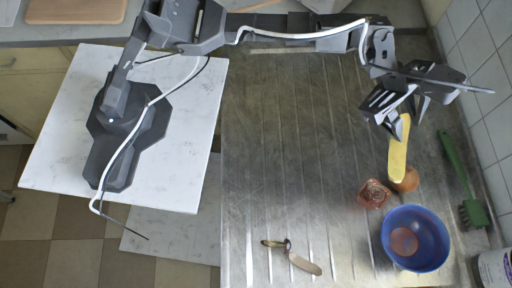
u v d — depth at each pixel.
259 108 0.932
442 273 0.754
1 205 1.715
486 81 0.784
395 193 0.831
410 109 0.646
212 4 0.562
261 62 0.994
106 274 1.575
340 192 0.834
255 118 0.920
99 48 0.991
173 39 0.531
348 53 1.004
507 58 0.717
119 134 0.841
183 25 0.542
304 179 0.847
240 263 0.763
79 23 1.049
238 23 0.548
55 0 1.079
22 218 1.686
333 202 0.824
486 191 0.786
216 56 1.196
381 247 0.779
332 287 0.746
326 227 0.798
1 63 1.184
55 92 1.362
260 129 0.906
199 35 0.537
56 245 1.631
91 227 1.665
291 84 0.962
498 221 0.759
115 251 1.617
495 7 0.746
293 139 0.893
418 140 0.887
